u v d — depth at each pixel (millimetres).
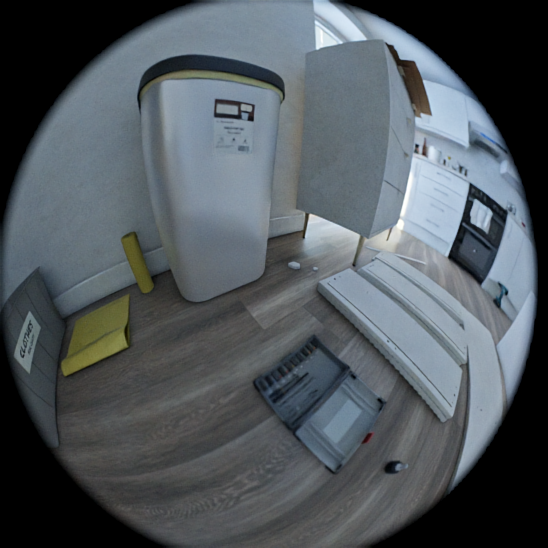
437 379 193
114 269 408
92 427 100
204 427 200
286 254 690
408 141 437
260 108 230
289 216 834
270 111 247
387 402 221
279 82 199
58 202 155
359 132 360
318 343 341
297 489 117
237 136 250
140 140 279
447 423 108
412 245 1032
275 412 235
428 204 1013
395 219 773
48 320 156
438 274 673
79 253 290
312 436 195
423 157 819
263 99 218
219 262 404
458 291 533
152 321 370
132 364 262
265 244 489
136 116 218
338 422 210
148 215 431
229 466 149
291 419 216
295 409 231
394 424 177
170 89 120
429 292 462
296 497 104
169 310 409
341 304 423
